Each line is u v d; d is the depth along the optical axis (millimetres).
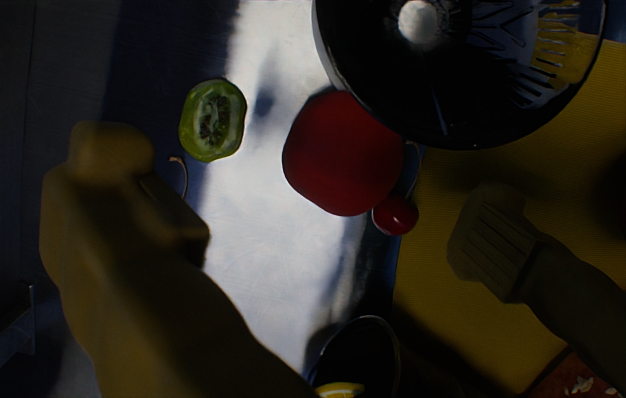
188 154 257
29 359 295
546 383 289
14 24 215
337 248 276
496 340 298
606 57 246
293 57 244
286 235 273
